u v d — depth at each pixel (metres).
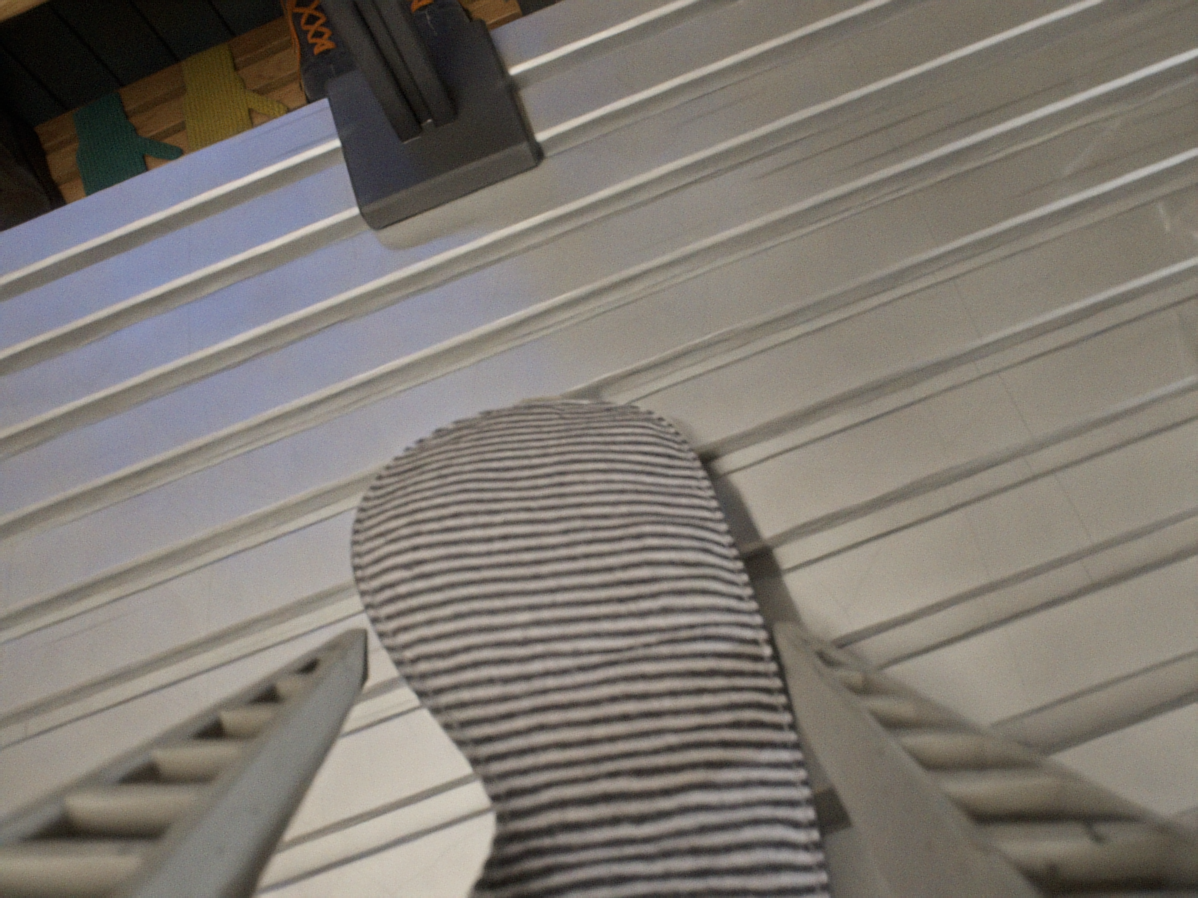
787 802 0.150
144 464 0.285
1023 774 0.106
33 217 1.233
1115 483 0.230
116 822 0.102
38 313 0.313
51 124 1.368
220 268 0.307
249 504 0.273
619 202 0.294
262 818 0.114
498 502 0.186
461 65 0.301
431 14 1.209
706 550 0.178
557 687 0.159
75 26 1.293
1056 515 0.230
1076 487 0.231
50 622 0.285
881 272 0.262
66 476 0.288
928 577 0.231
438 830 0.231
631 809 0.145
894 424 0.246
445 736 0.239
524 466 0.196
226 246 0.308
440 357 0.284
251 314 0.296
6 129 1.280
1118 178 0.258
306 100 1.254
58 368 0.303
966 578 0.229
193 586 0.267
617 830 0.144
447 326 0.281
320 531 0.265
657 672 0.159
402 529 0.183
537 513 0.183
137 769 0.112
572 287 0.278
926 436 0.243
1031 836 0.091
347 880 0.231
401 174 0.289
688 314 0.268
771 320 0.265
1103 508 0.229
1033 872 0.091
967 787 0.105
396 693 0.257
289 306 0.295
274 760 0.119
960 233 0.261
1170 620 0.217
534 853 0.144
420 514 0.185
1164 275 0.248
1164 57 0.269
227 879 0.102
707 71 0.298
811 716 0.148
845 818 0.226
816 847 0.148
